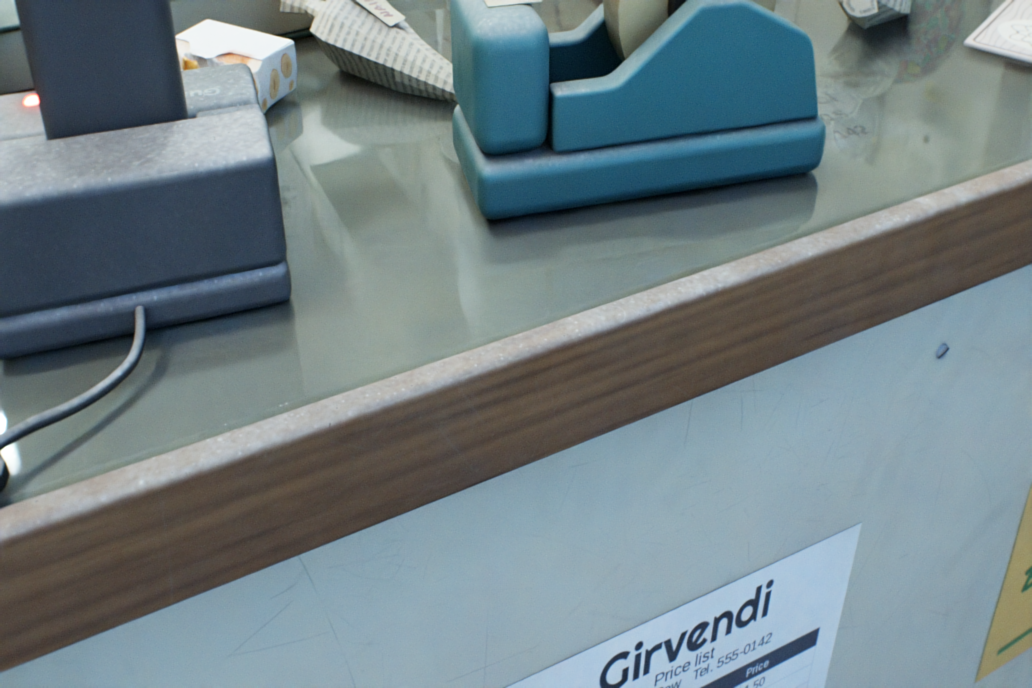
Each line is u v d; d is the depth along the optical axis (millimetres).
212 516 283
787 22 371
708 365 356
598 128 368
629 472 391
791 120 389
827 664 532
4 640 268
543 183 370
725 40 366
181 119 334
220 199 310
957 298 447
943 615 574
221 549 289
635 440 385
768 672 506
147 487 270
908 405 465
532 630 404
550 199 374
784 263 354
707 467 413
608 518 397
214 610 323
